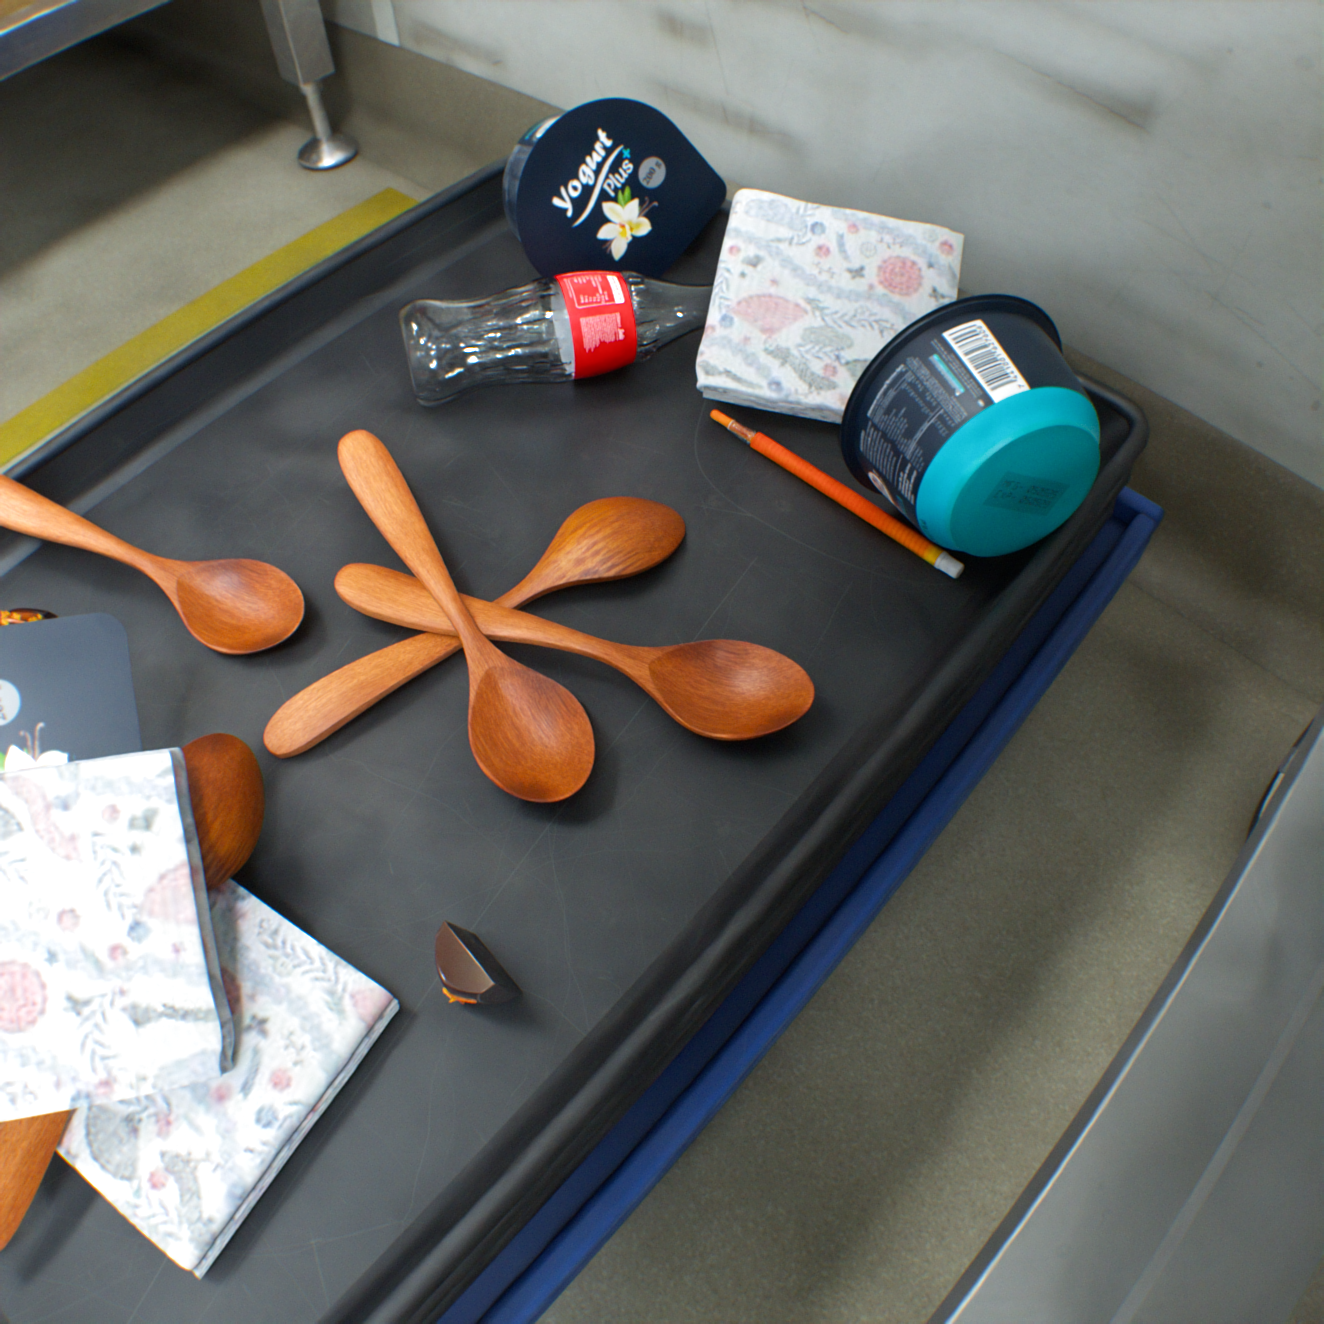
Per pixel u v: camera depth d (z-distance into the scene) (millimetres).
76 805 295
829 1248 441
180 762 316
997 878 542
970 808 565
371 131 954
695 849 363
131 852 297
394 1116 312
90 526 411
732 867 360
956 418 359
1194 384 564
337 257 510
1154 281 539
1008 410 353
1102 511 446
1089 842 552
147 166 965
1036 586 393
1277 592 607
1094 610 466
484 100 820
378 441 433
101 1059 278
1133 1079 309
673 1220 449
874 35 551
